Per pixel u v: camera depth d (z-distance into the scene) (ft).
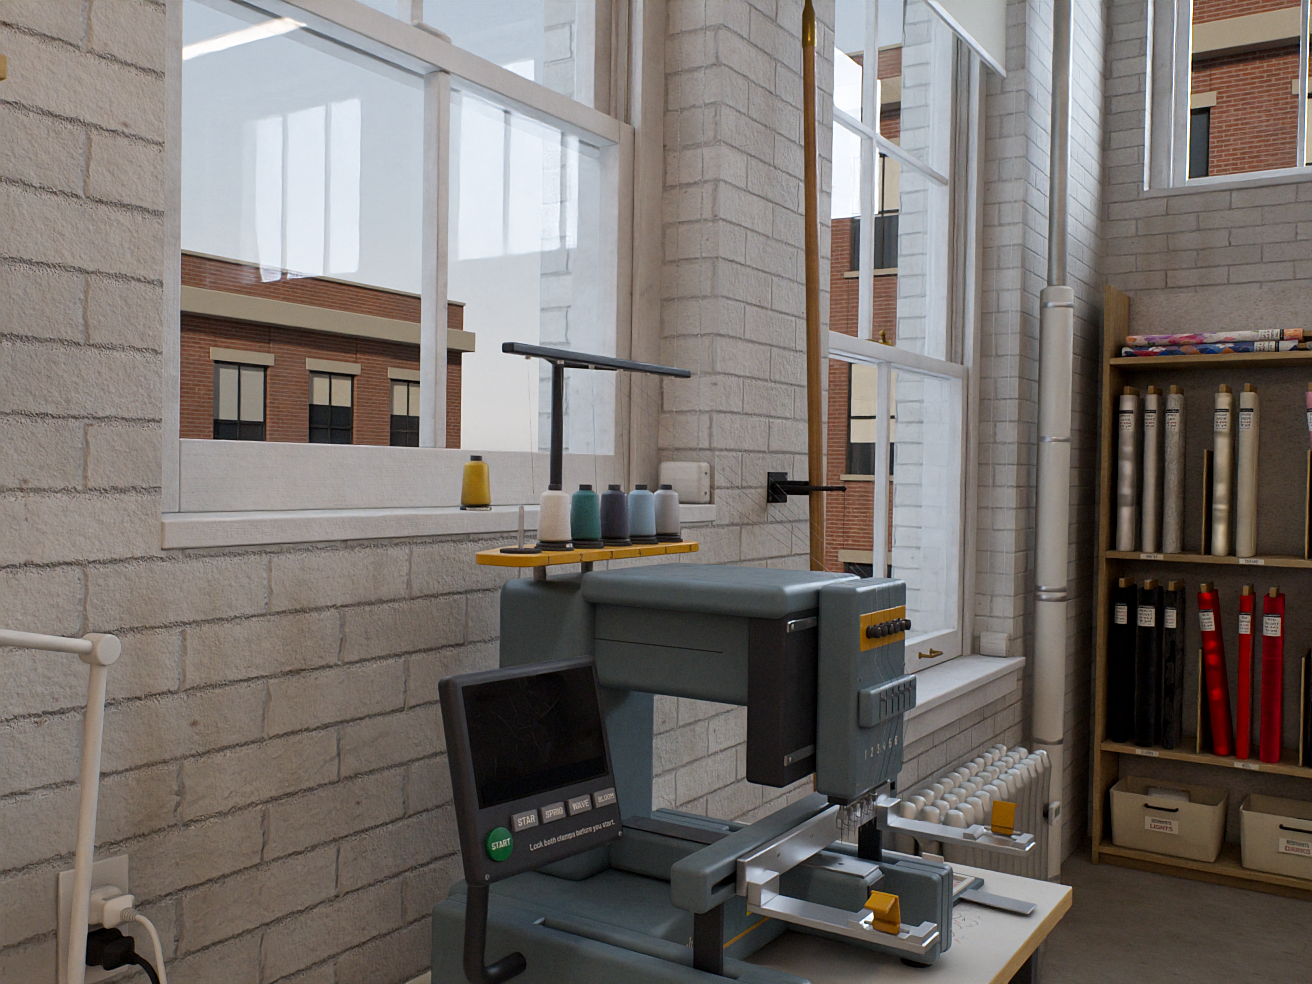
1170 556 13.505
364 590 4.608
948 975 4.719
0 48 3.386
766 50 7.292
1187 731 14.408
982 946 5.017
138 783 3.809
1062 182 12.136
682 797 6.661
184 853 3.958
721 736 7.021
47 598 3.541
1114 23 14.855
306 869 4.398
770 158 7.370
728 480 7.019
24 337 3.464
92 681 3.222
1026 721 12.576
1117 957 11.267
